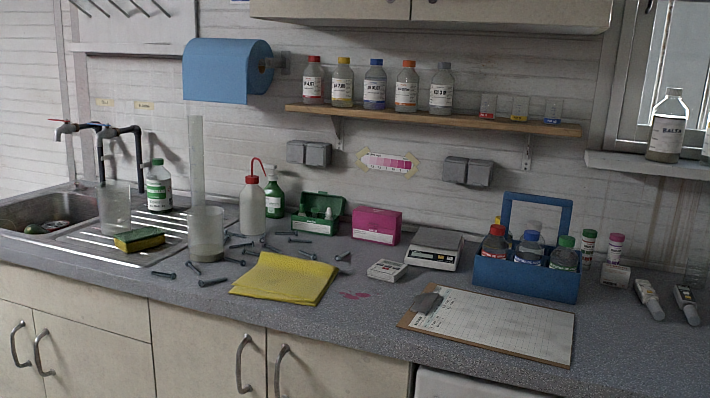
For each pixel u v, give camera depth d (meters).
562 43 1.294
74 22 1.812
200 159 1.764
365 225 1.452
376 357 1.027
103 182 1.886
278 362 1.068
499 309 1.089
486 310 1.082
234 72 1.429
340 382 1.072
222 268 1.241
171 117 1.766
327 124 1.571
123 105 1.825
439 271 1.280
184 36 1.654
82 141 1.933
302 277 1.198
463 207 1.487
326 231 1.488
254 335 1.121
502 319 1.047
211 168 1.758
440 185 1.495
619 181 1.326
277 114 1.621
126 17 1.714
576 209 1.380
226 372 1.177
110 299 1.253
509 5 1.042
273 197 1.600
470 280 1.236
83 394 1.385
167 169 1.824
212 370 1.191
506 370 0.899
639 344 0.975
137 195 1.798
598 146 1.321
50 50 1.978
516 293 1.173
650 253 1.341
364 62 1.484
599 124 1.308
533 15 1.031
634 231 1.342
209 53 1.452
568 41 1.288
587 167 1.345
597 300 1.155
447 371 0.982
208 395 1.216
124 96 1.814
